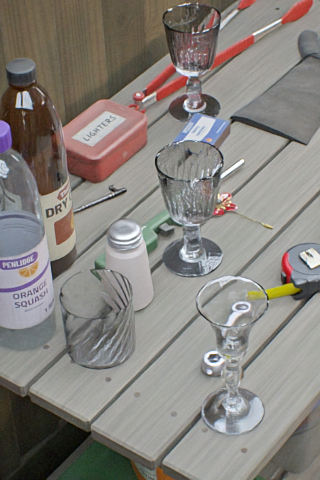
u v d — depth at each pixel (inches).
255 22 76.80
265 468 75.16
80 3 67.62
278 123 68.06
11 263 52.79
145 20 73.04
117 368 55.41
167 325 57.30
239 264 60.21
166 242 61.65
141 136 66.86
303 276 57.78
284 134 67.54
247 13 77.64
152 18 74.27
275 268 59.88
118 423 53.00
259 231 61.97
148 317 57.75
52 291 55.71
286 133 67.52
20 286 53.71
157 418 53.12
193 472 50.85
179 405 53.61
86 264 60.68
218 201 63.12
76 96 70.83
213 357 55.04
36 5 64.51
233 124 68.84
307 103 69.50
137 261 56.25
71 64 69.31
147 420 53.05
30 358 56.09
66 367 55.58
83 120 66.81
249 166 65.94
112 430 52.72
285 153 66.66
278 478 81.84
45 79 67.53
